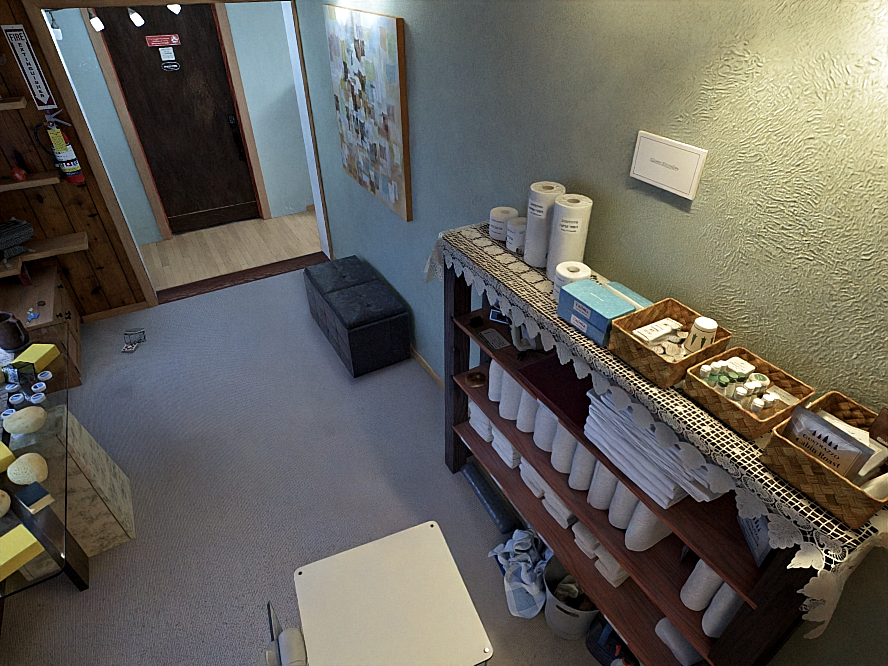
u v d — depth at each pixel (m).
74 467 2.201
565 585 2.210
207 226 5.501
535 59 1.771
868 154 1.040
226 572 2.417
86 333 3.948
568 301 1.562
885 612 1.295
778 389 1.282
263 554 2.490
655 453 1.434
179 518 2.649
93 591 2.345
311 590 1.464
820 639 1.487
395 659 1.320
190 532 2.585
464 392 2.548
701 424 1.251
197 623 2.232
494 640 2.177
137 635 2.193
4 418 2.143
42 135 3.342
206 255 4.980
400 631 1.375
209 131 5.036
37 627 2.219
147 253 5.012
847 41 1.014
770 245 1.266
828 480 1.025
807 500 1.071
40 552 1.670
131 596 2.326
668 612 1.572
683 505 1.484
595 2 1.491
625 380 1.404
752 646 1.301
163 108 4.750
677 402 1.305
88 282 3.924
